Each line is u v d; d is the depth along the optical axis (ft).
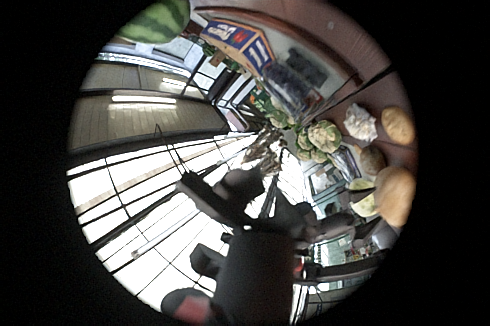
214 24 0.665
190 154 7.070
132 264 1.546
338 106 0.812
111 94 2.402
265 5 0.196
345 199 0.482
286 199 0.418
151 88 4.942
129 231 2.314
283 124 2.548
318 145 1.418
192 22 1.671
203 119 7.440
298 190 20.847
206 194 0.224
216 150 9.505
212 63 4.171
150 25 0.231
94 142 1.534
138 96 3.868
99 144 1.690
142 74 4.783
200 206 0.204
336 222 0.467
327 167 21.880
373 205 0.592
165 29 0.341
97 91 1.575
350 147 1.117
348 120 0.599
